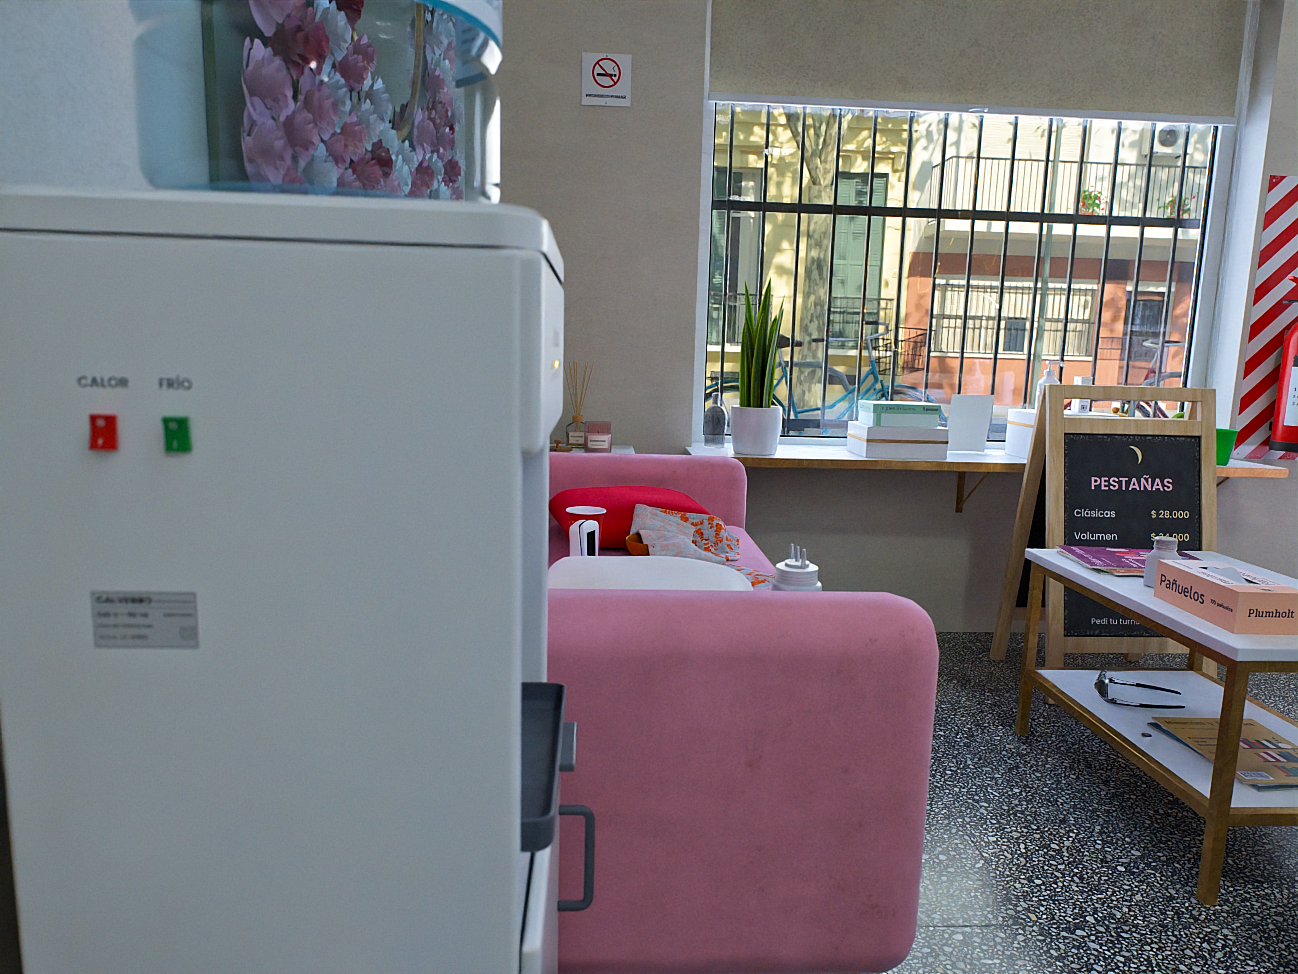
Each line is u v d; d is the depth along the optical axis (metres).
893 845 0.988
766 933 0.995
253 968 0.566
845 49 2.695
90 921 0.555
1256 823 1.441
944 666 2.559
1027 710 2.095
